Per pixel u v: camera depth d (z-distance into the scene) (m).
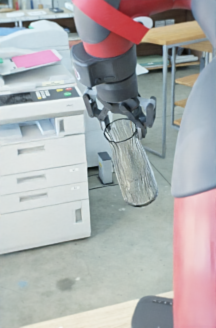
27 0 8.151
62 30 3.208
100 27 0.664
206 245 0.286
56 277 2.561
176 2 0.679
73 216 2.749
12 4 8.108
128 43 0.710
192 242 0.297
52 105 2.379
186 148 0.323
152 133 4.423
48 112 2.388
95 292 2.441
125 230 2.954
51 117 2.451
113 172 3.695
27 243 2.734
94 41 0.689
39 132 2.569
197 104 0.328
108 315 0.988
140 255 2.714
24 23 6.129
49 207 2.676
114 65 0.729
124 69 0.742
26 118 2.389
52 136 2.509
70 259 2.703
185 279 0.296
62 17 6.238
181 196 0.317
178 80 4.332
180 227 0.315
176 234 0.321
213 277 0.276
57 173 2.600
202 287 0.281
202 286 0.281
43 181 2.595
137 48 6.724
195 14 0.619
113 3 0.640
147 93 5.586
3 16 5.607
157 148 4.100
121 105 0.824
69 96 2.420
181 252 0.307
